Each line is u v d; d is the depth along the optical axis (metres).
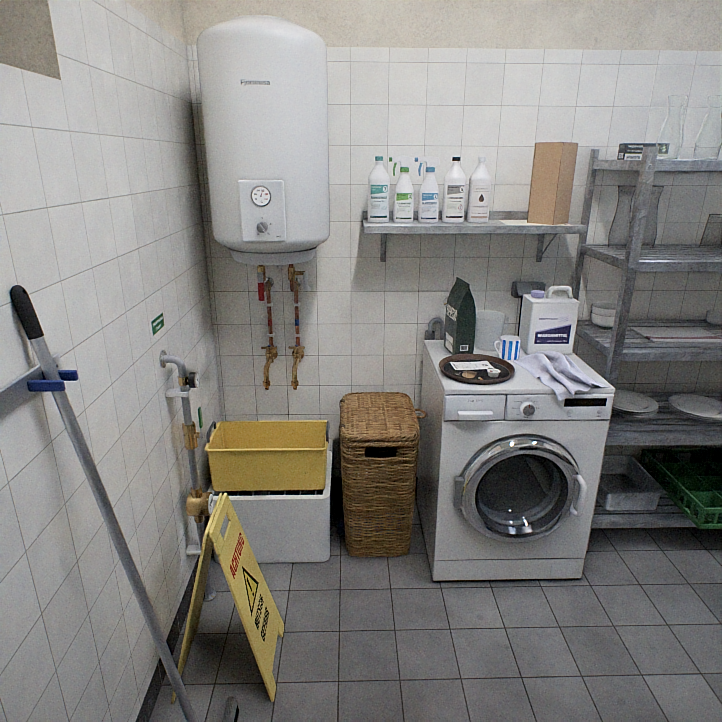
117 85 1.432
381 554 2.306
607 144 2.212
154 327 1.695
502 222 2.188
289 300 2.397
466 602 2.079
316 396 2.559
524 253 2.355
